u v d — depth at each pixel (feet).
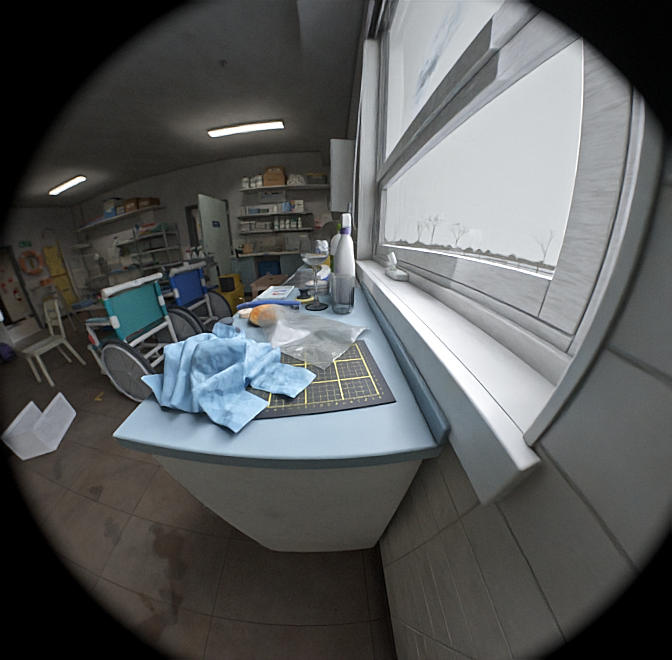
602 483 0.180
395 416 0.760
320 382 0.924
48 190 4.936
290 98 5.368
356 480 0.790
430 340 0.814
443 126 1.070
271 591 1.468
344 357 1.126
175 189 10.190
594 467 0.201
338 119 5.974
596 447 0.206
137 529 1.619
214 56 2.769
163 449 0.540
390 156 2.275
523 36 0.313
